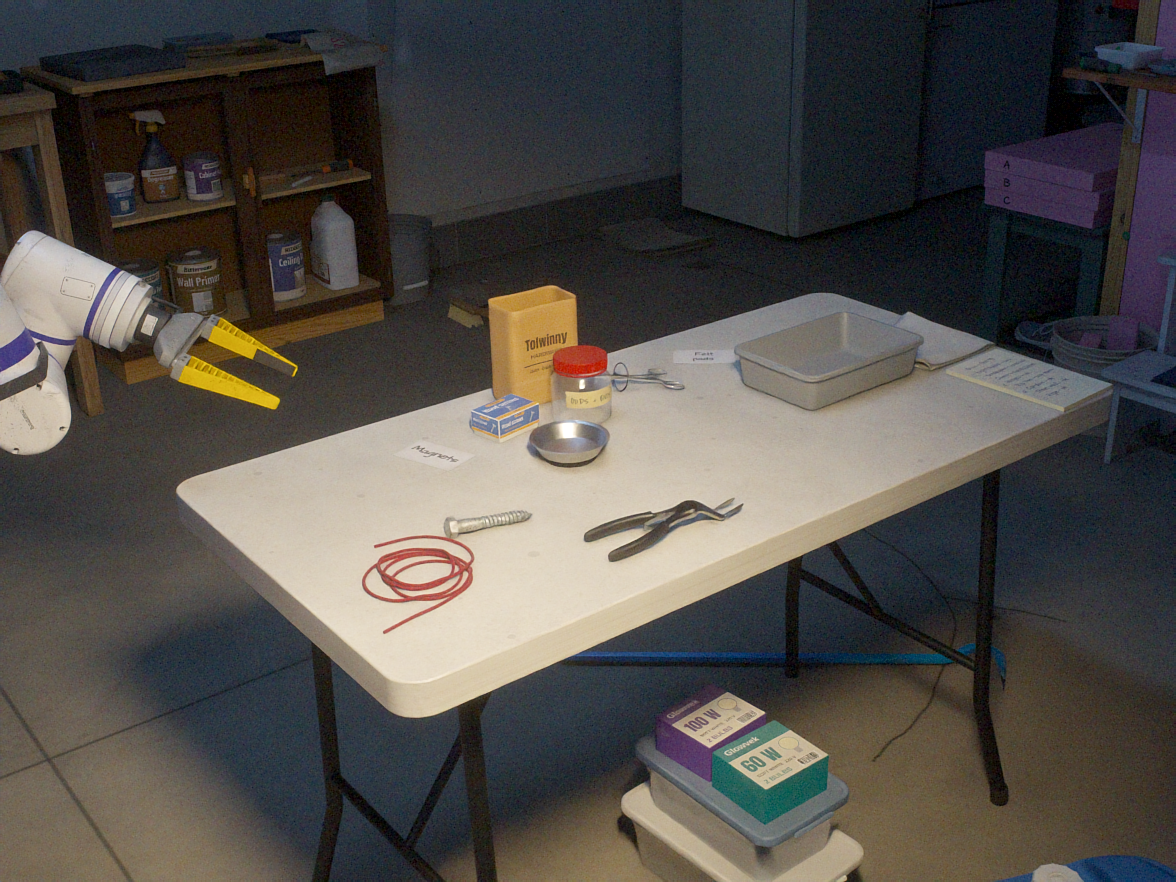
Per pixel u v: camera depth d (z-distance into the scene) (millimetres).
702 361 2193
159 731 2590
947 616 2890
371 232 4564
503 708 2632
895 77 5297
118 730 2595
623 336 4449
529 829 2319
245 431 3837
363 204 4556
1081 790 2374
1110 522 3243
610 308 4697
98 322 1775
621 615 1552
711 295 4796
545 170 5301
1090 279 3936
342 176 4417
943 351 2181
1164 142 3607
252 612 2969
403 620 1509
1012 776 2413
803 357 2173
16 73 3668
